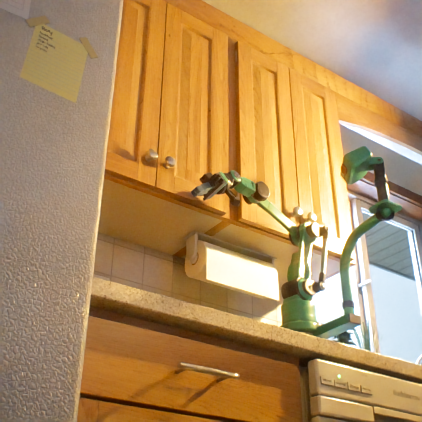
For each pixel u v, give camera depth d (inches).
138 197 71.45
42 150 40.07
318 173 88.19
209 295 84.14
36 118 40.84
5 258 35.59
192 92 80.14
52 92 42.49
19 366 33.48
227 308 84.98
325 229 74.19
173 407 46.97
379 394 58.68
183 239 79.82
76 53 45.19
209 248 76.46
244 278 77.46
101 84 45.35
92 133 42.98
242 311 86.27
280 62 95.74
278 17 104.27
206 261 75.11
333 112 96.83
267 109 87.65
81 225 39.39
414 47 109.83
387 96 120.61
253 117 85.13
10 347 33.63
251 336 52.83
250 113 85.03
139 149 70.89
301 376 57.30
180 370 47.85
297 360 57.14
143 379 46.52
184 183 72.64
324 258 71.65
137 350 47.25
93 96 44.44
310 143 90.38
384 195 62.38
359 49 110.29
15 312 34.60
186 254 78.08
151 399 46.21
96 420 43.16
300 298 67.87
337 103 100.09
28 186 38.39
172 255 83.40
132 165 69.30
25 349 34.05
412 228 126.83
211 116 80.31
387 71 114.88
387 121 106.72
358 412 56.17
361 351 59.56
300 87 94.53
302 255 71.71
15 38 42.62
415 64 113.34
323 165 89.66
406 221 126.63
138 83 75.60
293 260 71.94
